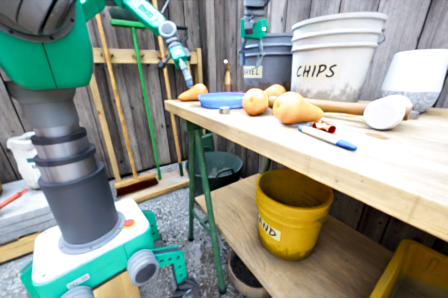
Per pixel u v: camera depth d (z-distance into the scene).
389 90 0.506
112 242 0.608
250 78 0.817
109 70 1.303
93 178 0.549
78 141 0.520
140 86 1.594
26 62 0.328
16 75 0.338
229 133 0.434
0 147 1.246
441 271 0.502
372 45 0.507
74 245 0.576
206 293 0.840
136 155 1.751
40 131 0.474
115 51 1.321
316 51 0.538
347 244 0.715
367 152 0.270
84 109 1.431
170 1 1.526
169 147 1.907
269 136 0.343
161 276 0.913
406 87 0.474
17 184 1.244
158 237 1.009
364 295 0.553
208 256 1.011
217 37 1.508
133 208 0.760
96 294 0.840
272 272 0.620
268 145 0.337
